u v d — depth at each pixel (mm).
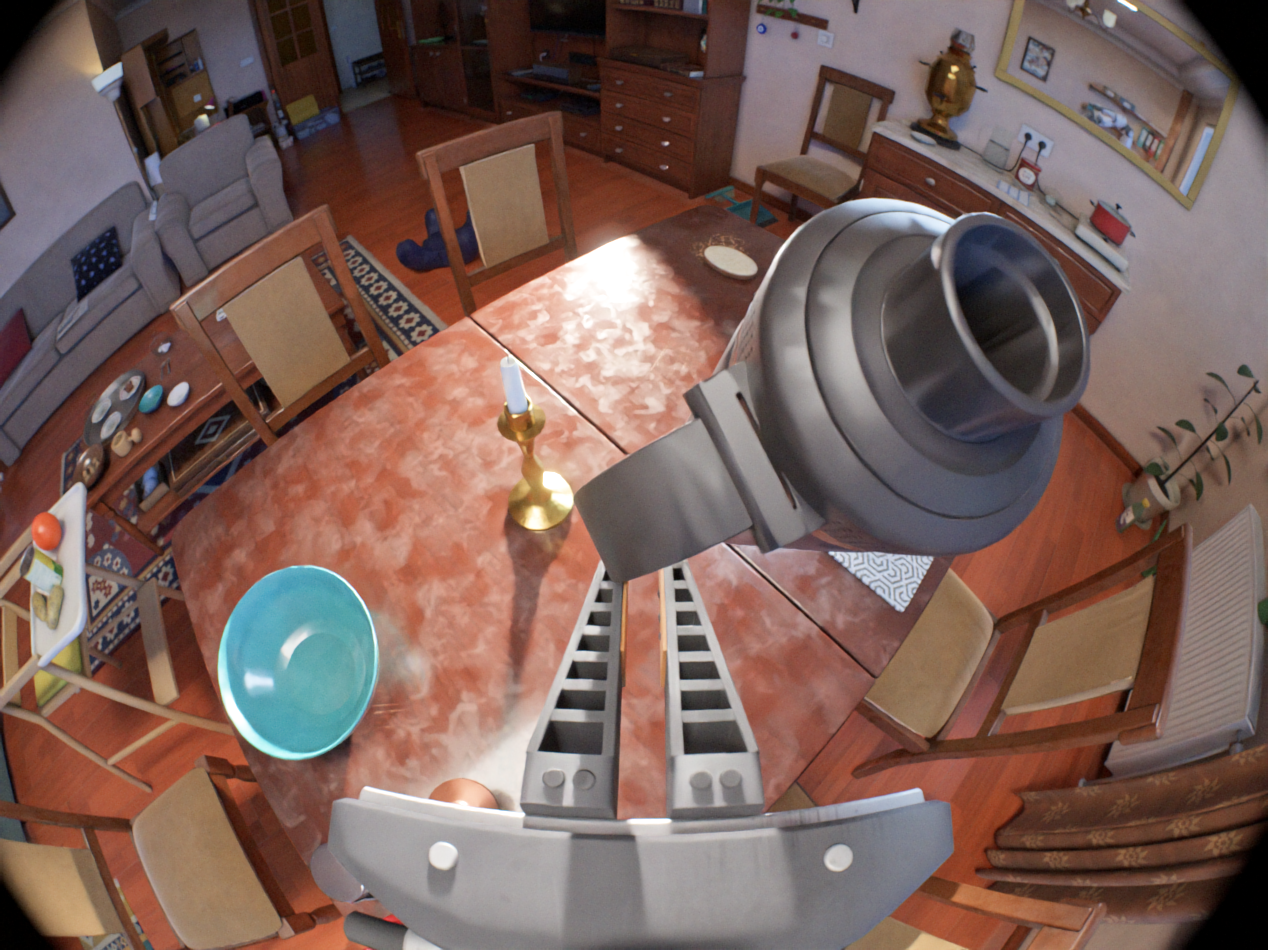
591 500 114
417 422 766
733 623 600
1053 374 62
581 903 67
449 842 76
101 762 733
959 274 72
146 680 1140
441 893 67
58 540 631
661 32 2227
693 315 903
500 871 71
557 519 668
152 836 541
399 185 2868
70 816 405
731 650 582
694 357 842
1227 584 722
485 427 759
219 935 468
